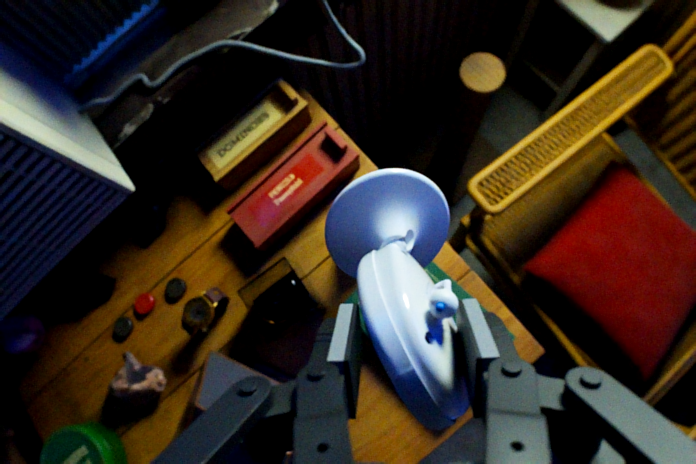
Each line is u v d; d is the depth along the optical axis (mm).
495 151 1292
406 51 879
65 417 586
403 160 1343
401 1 714
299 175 559
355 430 524
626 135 1259
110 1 429
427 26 850
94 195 389
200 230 609
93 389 587
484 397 107
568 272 740
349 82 832
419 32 849
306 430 84
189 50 458
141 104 453
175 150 627
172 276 602
